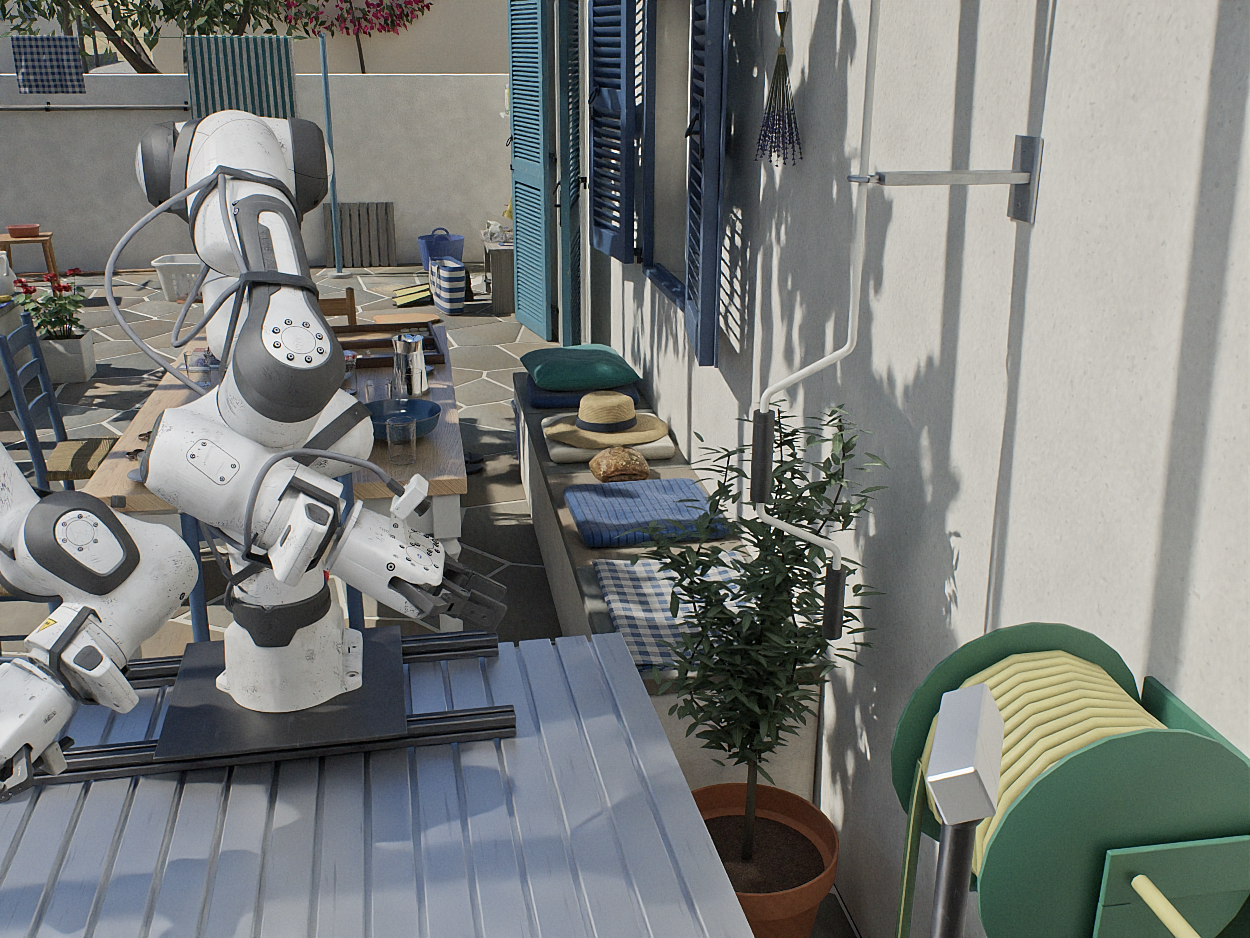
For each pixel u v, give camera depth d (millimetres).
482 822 1362
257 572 1467
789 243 2674
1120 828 1147
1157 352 1357
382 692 1561
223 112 1302
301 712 1514
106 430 5580
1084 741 1159
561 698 1620
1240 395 1223
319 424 1437
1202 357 1279
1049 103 1558
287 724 1487
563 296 5178
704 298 2971
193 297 1304
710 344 3009
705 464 3592
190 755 1425
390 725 1486
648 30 4126
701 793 2401
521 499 4767
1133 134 1381
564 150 4976
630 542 3157
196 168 1269
